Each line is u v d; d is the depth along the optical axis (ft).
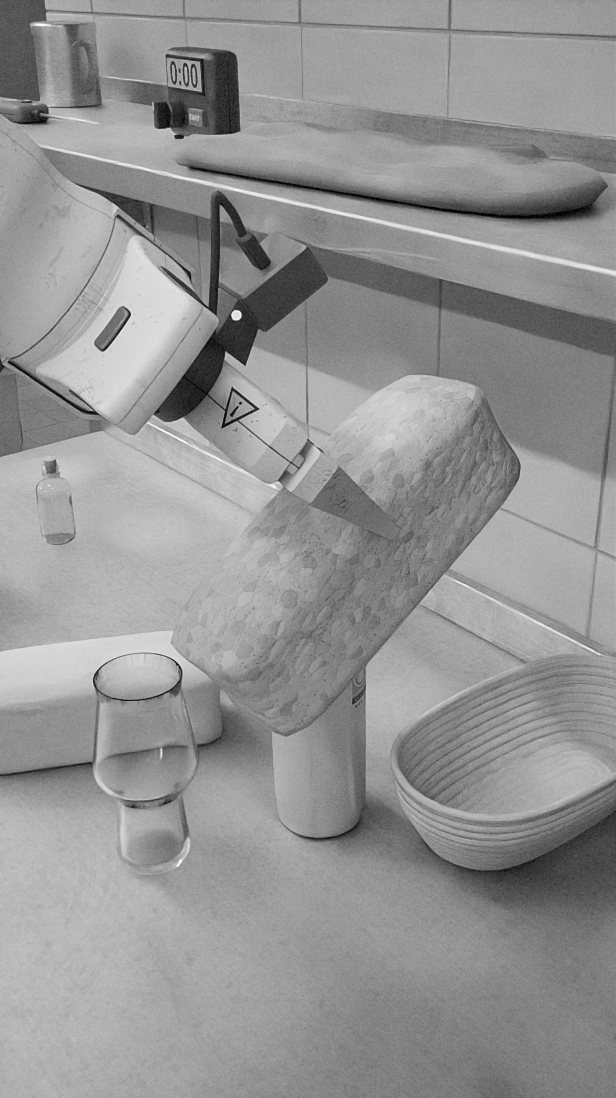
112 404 1.648
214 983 2.559
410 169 2.580
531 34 3.059
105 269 1.716
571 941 2.650
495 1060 2.371
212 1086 2.328
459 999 2.509
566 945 2.640
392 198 2.616
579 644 3.477
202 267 4.582
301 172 2.774
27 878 2.863
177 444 5.041
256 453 1.815
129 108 4.413
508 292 2.256
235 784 3.171
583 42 2.937
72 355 1.727
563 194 2.430
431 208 2.585
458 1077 2.337
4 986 2.564
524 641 3.660
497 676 3.173
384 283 3.772
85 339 1.721
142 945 2.661
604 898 2.768
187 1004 2.510
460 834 2.703
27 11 21.918
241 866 2.885
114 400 1.647
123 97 4.618
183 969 2.596
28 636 3.889
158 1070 2.364
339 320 4.006
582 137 2.977
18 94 22.329
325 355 4.124
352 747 2.870
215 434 1.855
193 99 3.472
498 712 3.194
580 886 2.805
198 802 3.107
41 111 4.014
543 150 3.084
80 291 1.702
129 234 1.764
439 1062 2.369
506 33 3.121
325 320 4.067
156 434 5.163
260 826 3.016
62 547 4.476
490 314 3.445
